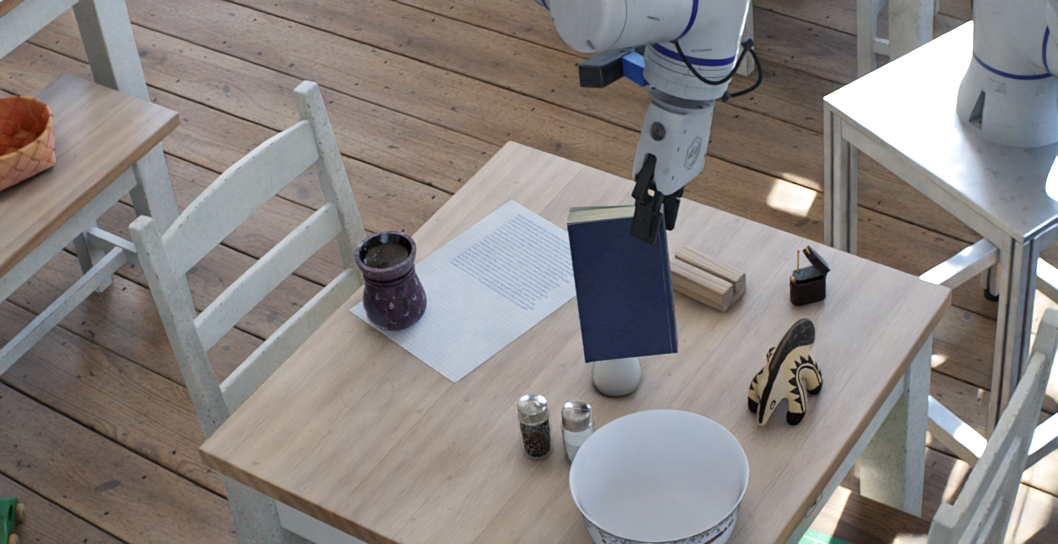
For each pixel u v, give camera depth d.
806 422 2.325
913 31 3.673
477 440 2.360
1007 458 2.294
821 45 4.215
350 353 2.499
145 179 3.478
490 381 2.434
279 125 4.192
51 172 3.373
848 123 2.981
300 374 2.479
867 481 2.669
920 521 2.574
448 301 2.554
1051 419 3.119
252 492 2.417
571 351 2.461
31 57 4.517
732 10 2.045
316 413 2.422
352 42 4.406
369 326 2.534
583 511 2.117
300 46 4.416
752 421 2.336
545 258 2.599
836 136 3.022
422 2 4.503
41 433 3.540
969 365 3.431
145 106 3.494
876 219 3.758
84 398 3.600
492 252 2.620
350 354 2.498
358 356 2.493
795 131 3.993
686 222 2.627
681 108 2.107
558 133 4.065
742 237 2.593
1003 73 2.817
